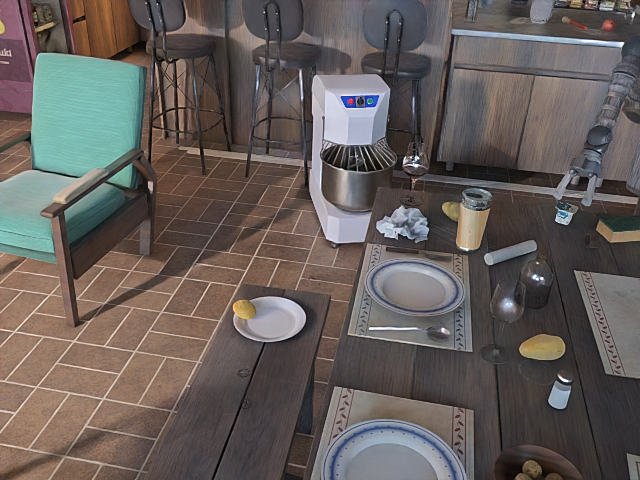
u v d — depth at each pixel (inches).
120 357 98.16
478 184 155.09
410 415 49.76
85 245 102.25
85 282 114.86
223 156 164.66
